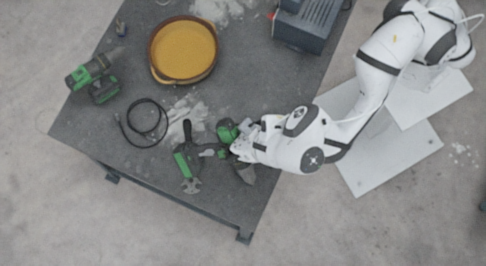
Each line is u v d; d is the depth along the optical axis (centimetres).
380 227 251.1
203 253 248.3
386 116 229.7
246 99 189.0
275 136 135.7
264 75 191.6
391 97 195.4
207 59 192.2
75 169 259.9
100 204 254.9
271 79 191.1
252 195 179.4
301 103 188.5
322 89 271.0
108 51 171.0
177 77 190.3
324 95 268.7
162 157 183.3
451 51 133.4
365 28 280.7
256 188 180.1
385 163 258.7
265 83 190.7
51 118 267.3
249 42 195.3
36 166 260.3
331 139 133.1
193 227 251.7
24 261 247.0
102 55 169.9
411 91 196.1
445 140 263.0
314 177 258.2
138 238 250.3
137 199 255.6
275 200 255.2
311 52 192.5
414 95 195.6
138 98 189.4
